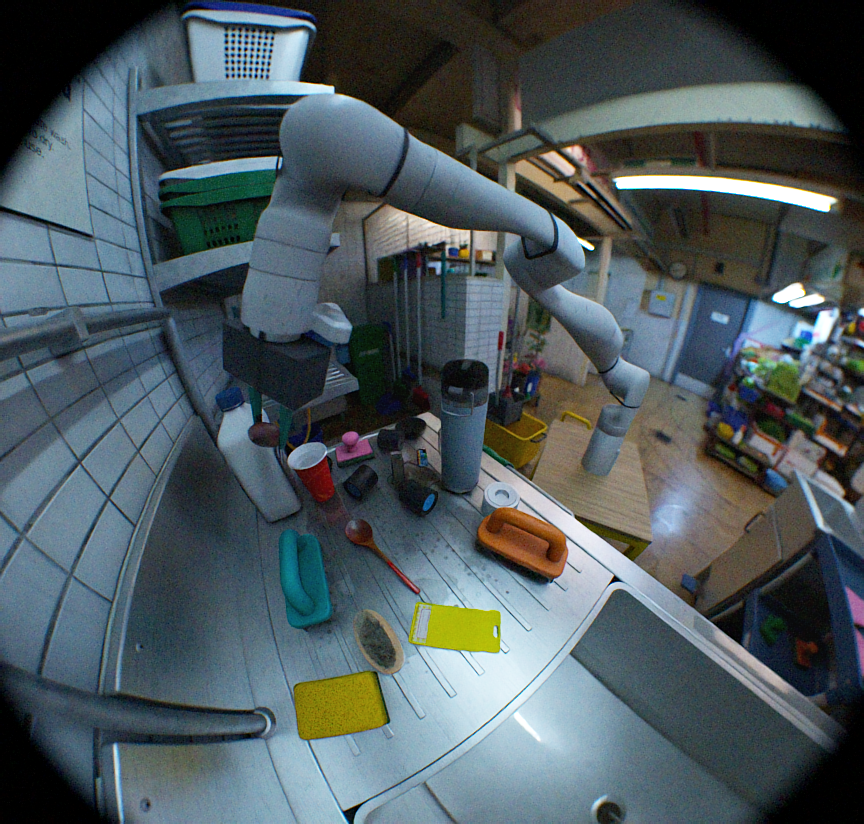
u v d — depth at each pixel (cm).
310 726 13.4
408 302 182.4
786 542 33.2
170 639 11.2
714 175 40.9
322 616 24.2
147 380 23.3
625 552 50.3
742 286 191.3
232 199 26.2
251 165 24.2
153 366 25.3
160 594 13.1
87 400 11.1
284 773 9.7
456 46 51.0
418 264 147.3
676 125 29.0
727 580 54.7
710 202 154.2
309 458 45.1
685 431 218.0
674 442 199.7
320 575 28.9
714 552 95.0
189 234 25.9
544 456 71.1
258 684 17.6
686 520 120.2
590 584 30.4
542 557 31.2
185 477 26.8
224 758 6.7
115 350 16.0
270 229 12.7
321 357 22.2
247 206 29.5
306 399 23.3
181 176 17.7
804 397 99.8
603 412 56.3
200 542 24.6
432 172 14.2
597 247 378.5
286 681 19.0
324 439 211.8
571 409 258.4
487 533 35.4
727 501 125.3
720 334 258.3
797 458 103.5
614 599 30.2
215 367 58.9
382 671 20.9
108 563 9.5
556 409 257.8
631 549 47.7
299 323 19.2
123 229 13.7
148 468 20.2
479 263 311.9
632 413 50.7
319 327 20.8
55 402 7.0
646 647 25.1
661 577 93.0
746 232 146.4
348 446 55.1
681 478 154.8
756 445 141.4
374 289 226.8
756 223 125.7
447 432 40.1
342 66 64.7
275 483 37.1
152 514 16.9
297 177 12.2
